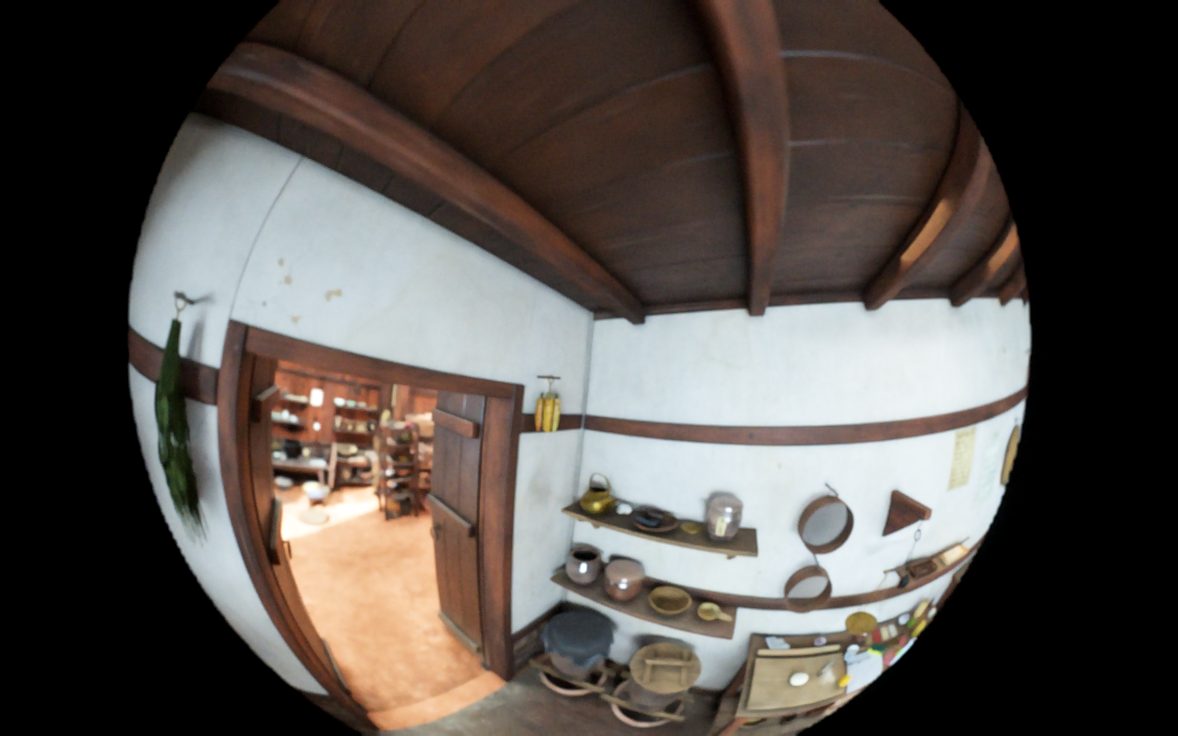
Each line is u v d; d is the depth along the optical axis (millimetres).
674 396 1221
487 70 282
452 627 901
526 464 1085
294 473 2046
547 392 1148
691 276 996
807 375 875
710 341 1180
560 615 960
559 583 1003
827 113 221
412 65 237
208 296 183
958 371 327
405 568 1514
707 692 447
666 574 957
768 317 1035
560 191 619
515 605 877
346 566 1157
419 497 2824
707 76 259
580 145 465
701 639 693
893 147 180
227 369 231
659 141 426
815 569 518
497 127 416
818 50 119
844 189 362
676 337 1285
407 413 3960
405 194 601
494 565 889
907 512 313
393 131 329
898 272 447
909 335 568
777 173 333
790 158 361
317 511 1641
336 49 132
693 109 333
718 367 1131
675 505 1064
